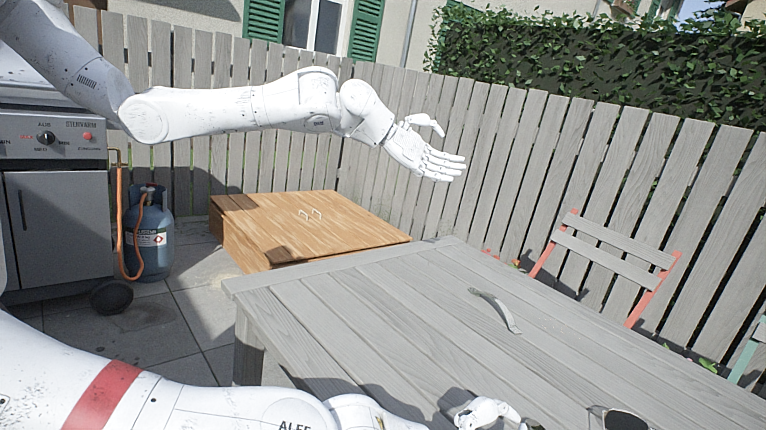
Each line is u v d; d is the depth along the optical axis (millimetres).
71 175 1488
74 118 1398
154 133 703
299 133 3050
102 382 282
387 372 653
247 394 319
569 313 950
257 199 2747
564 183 1953
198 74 2461
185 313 1852
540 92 1998
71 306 1754
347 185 3345
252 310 743
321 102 687
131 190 1940
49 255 1540
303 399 335
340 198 3091
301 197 2950
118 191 1603
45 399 262
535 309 939
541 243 2072
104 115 694
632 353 834
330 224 2559
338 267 961
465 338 780
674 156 1597
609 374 753
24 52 629
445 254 1150
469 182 2387
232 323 1846
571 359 777
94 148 1469
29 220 1459
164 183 2580
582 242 1484
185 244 2465
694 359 1608
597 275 1873
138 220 1813
